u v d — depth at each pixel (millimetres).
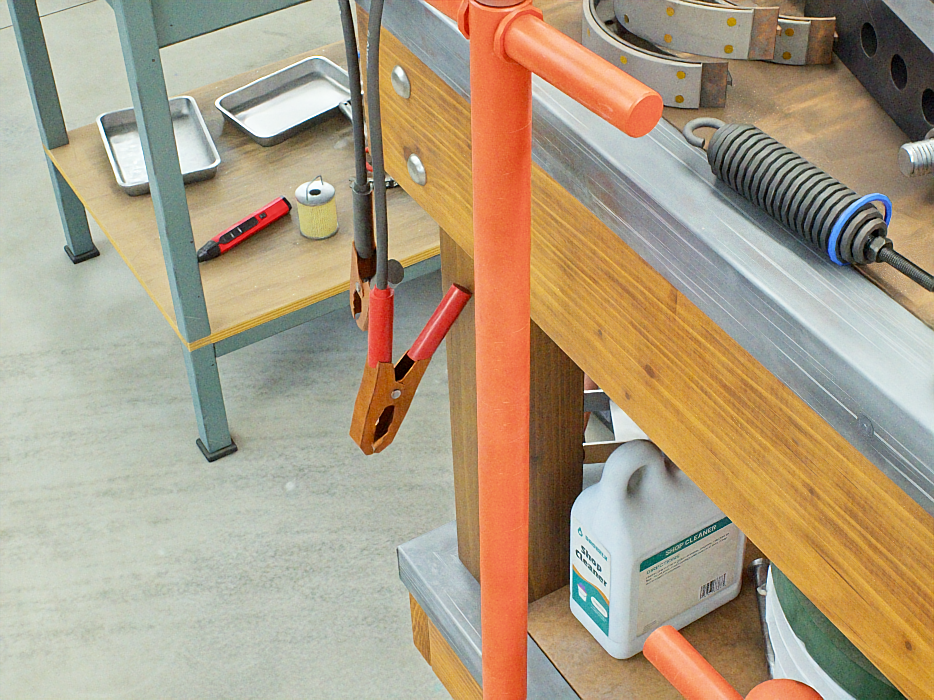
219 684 2213
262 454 2538
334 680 2211
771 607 1151
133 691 2209
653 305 982
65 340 2757
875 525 859
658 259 946
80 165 2720
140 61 2068
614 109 803
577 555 1470
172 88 3333
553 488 1470
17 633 2291
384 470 2502
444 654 1627
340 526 2419
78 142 2771
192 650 2257
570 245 1049
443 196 1201
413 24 1123
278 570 2360
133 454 2548
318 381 2658
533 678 1488
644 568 1422
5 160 3162
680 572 1460
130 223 2595
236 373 2680
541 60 838
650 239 945
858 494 862
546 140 1014
